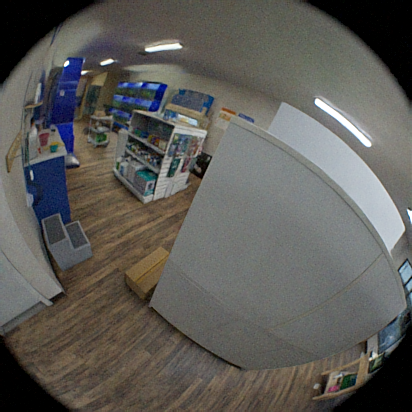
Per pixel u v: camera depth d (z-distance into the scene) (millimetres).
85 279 1031
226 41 1012
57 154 835
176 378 666
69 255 951
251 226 385
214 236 462
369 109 530
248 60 1383
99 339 695
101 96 4819
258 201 353
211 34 907
